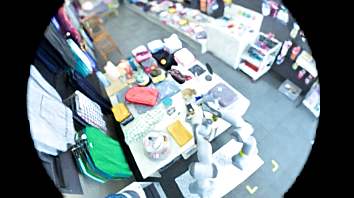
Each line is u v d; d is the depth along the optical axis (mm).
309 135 1889
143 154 1547
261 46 2357
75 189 854
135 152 1576
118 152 1495
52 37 1044
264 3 1873
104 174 1019
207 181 891
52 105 747
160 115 1787
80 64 1799
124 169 1350
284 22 1794
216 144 2161
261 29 2386
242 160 1122
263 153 1938
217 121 1624
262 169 1814
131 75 2324
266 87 2596
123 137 2518
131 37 4720
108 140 1427
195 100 1750
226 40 2691
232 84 2785
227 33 2542
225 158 1493
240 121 1011
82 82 1719
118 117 1674
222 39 2776
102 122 1581
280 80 2628
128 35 4863
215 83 1959
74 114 1250
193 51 3627
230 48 2725
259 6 2126
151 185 1595
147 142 1335
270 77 2717
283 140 1973
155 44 2435
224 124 1666
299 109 2195
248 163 1364
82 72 1891
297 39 1849
